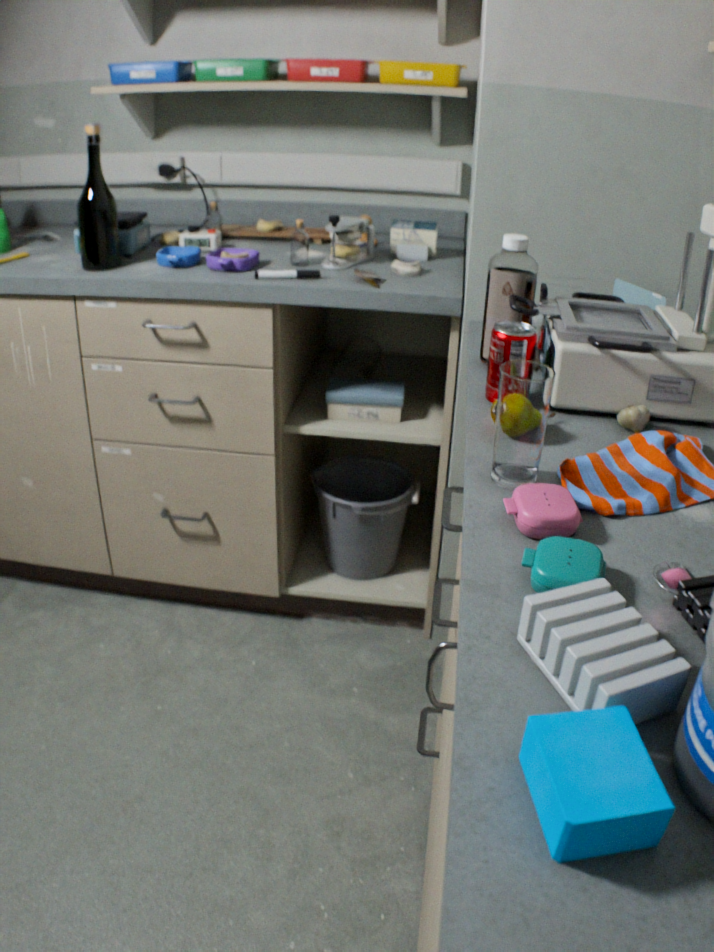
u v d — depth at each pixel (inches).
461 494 66.87
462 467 65.66
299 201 80.04
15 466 72.72
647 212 54.00
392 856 54.13
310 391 75.83
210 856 53.25
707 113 49.98
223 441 68.45
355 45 71.82
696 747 20.12
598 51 49.16
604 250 55.78
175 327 62.36
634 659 23.26
